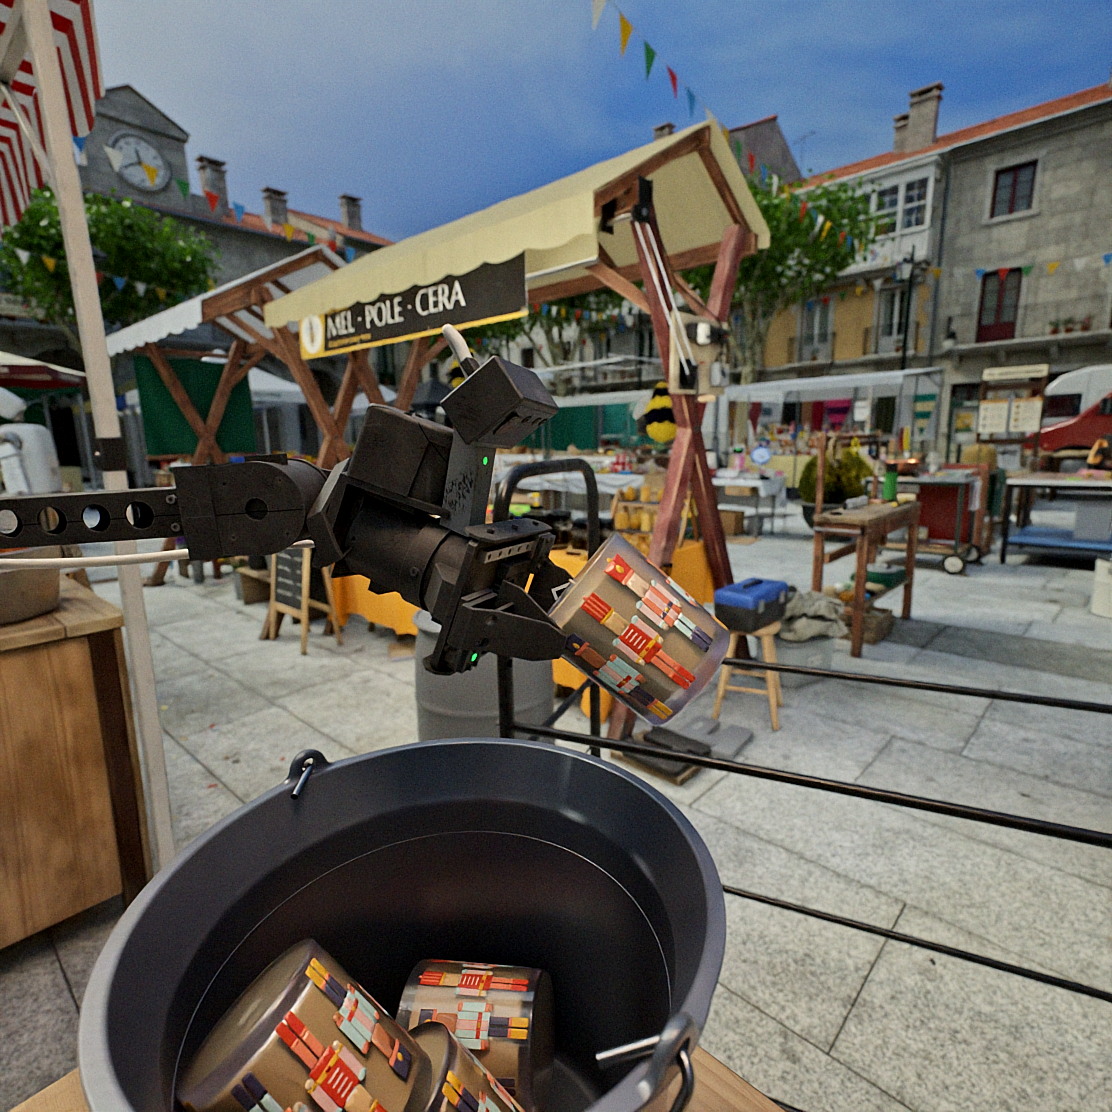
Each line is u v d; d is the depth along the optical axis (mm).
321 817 454
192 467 395
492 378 366
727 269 2988
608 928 447
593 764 467
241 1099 293
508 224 2455
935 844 2059
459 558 397
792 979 1566
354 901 469
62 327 16898
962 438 12210
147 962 323
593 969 461
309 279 4727
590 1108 233
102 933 1772
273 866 421
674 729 2857
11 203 2263
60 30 1553
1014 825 860
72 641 1604
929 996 1522
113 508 414
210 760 2683
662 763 2438
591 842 457
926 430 12614
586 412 18501
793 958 1626
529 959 495
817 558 3783
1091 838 830
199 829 2214
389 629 4448
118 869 1736
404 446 395
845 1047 1400
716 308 2964
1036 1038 1426
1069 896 1840
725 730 2775
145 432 5822
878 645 3921
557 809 475
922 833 2113
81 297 1466
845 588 4068
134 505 9709
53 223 15094
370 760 483
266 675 3630
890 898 1827
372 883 477
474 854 497
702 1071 478
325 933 454
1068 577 5587
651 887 399
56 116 1411
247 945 400
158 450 5917
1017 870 1942
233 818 411
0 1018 1534
